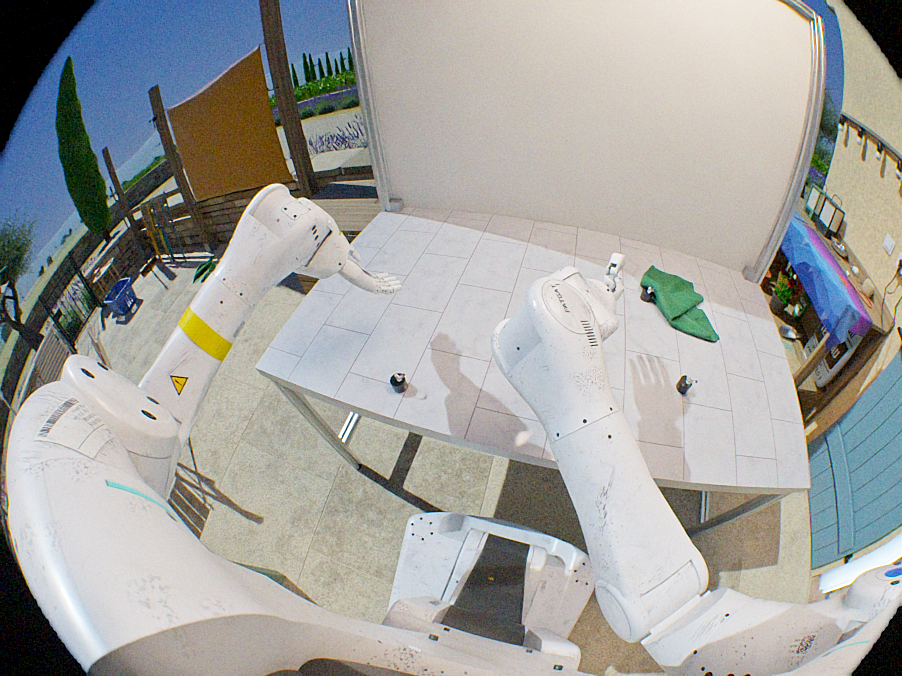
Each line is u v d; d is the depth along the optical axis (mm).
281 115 1438
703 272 855
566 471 282
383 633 96
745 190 658
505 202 1020
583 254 908
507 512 1138
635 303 776
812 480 868
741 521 935
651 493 243
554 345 292
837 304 655
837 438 743
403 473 1257
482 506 1162
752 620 90
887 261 444
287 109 1405
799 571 636
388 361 702
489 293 818
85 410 58
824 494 735
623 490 244
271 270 343
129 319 2114
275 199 340
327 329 773
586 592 637
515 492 1187
